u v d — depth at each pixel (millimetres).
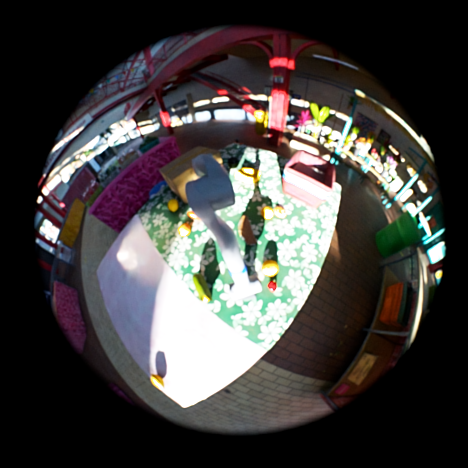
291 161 603
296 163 752
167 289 484
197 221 665
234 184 799
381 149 1124
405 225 578
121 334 300
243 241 592
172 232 640
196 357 316
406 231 559
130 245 612
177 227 654
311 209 667
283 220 638
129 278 500
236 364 302
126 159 1159
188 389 186
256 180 756
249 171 792
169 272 528
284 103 1584
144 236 640
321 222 619
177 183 585
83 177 2901
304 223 621
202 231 632
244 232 600
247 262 541
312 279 474
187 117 6371
